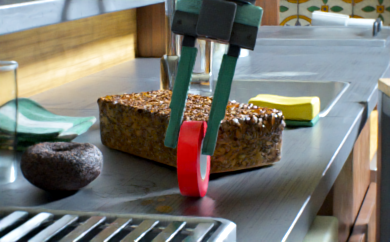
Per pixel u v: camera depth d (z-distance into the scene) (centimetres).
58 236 77.8
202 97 118.0
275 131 106.4
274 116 105.7
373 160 189.4
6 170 107.7
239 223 85.7
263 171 105.0
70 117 127.7
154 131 108.3
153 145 108.9
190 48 92.6
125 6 151.6
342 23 268.7
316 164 107.9
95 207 91.8
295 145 118.2
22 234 72.4
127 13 206.8
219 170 103.0
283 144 118.9
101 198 95.0
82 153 95.8
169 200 93.8
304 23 358.7
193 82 134.2
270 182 100.2
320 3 355.8
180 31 91.7
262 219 86.8
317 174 103.3
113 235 72.0
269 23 283.8
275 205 91.4
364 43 227.5
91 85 171.9
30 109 126.1
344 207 141.2
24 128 119.9
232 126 102.6
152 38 212.2
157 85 170.5
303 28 264.6
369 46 227.3
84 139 124.1
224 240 70.8
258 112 106.3
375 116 218.9
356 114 138.5
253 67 192.8
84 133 128.1
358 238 146.5
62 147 99.6
